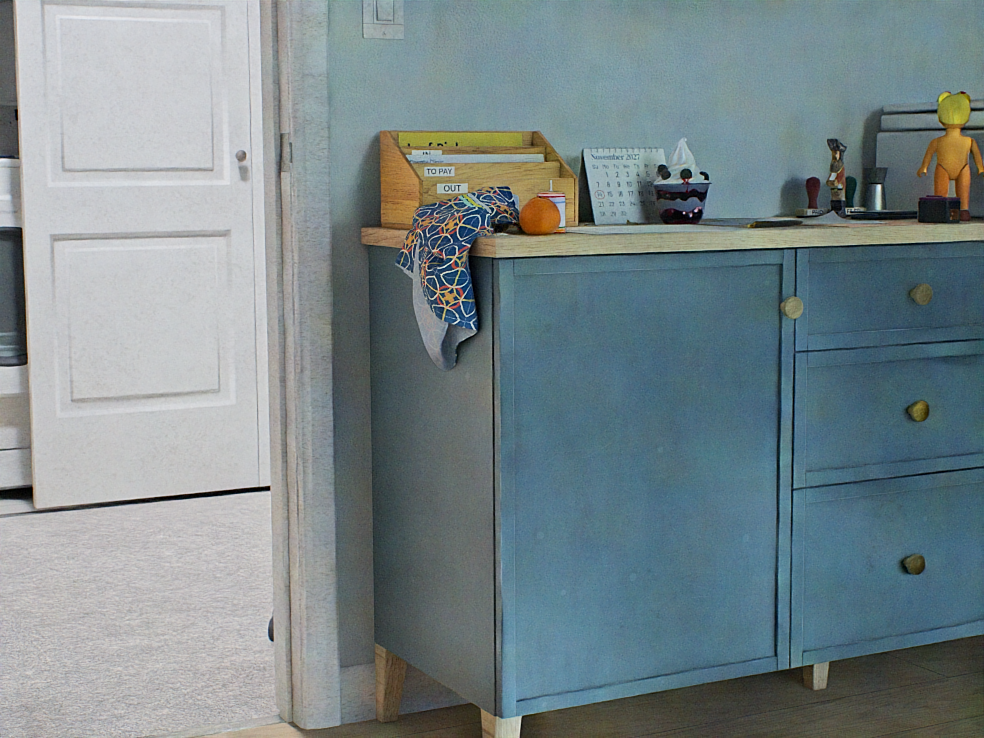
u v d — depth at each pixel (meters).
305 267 2.624
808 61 3.038
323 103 2.605
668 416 2.434
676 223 2.690
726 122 2.970
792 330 2.511
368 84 2.653
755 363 2.495
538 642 2.373
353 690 2.737
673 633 2.479
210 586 3.630
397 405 2.599
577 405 2.362
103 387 4.427
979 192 2.829
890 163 3.034
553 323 2.330
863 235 2.533
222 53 4.484
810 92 3.047
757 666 2.548
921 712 2.775
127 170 4.401
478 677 2.405
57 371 4.371
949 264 2.647
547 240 2.285
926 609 2.702
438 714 2.781
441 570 2.494
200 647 3.174
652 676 2.469
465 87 2.730
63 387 4.385
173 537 4.108
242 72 4.507
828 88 3.064
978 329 2.680
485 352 2.322
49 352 4.350
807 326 2.532
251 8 4.500
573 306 2.342
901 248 2.590
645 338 2.402
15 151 5.024
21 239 5.109
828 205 3.092
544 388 2.334
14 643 3.208
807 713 2.774
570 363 2.349
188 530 4.185
